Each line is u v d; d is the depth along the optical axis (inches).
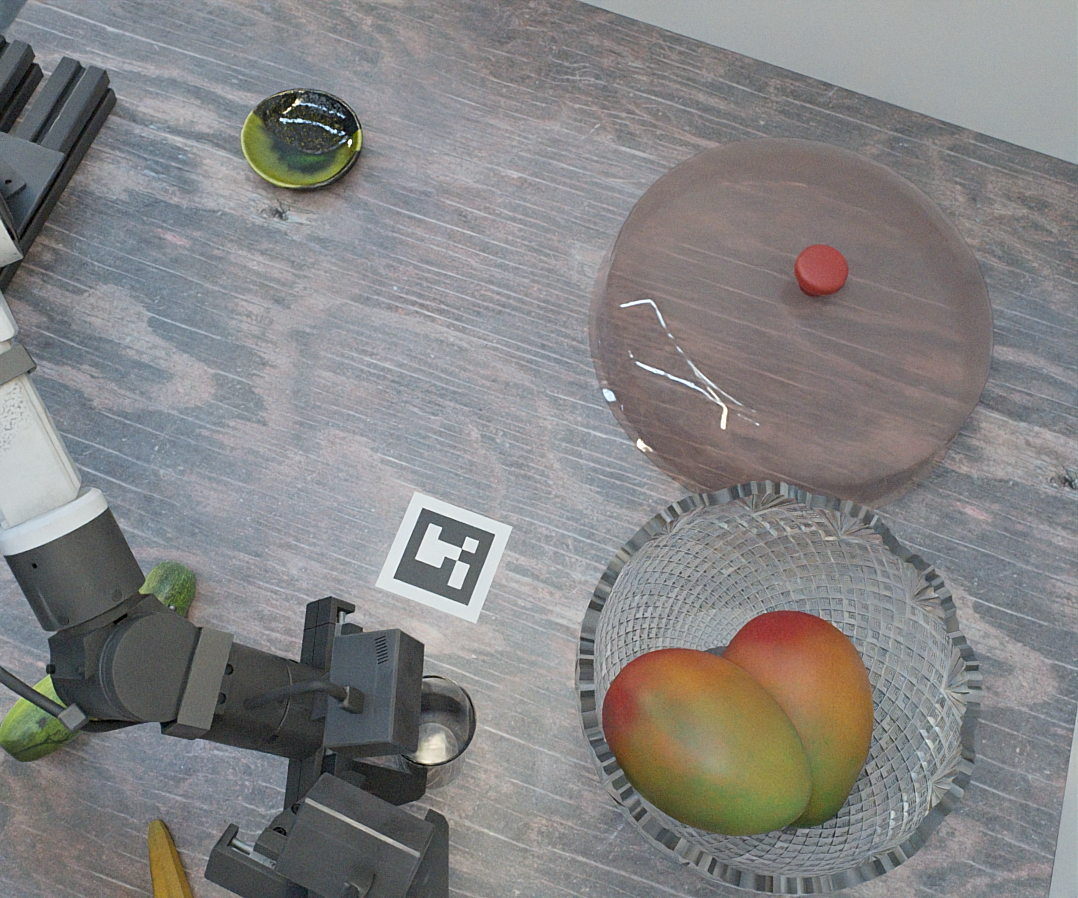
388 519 36.03
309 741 28.14
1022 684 35.85
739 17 42.23
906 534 37.33
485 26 43.24
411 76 42.14
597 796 33.56
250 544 35.38
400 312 38.66
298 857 23.62
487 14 43.45
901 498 37.77
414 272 39.24
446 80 42.21
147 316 37.82
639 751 27.92
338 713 26.84
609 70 43.00
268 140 40.10
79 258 38.37
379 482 36.45
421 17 43.14
